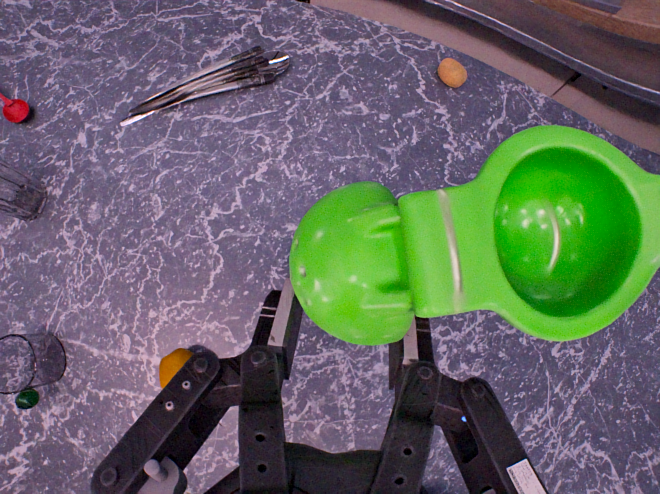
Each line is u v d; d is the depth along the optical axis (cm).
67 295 42.1
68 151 45.8
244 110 48.5
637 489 42.2
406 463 8.1
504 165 8.3
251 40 51.0
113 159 46.0
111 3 51.6
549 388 44.2
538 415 43.4
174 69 49.3
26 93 47.2
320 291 11.1
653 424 44.1
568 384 44.5
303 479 8.3
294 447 9.1
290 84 49.7
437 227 8.5
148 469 7.9
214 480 39.4
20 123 46.2
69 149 45.9
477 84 52.3
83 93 47.8
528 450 42.4
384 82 50.8
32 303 41.4
